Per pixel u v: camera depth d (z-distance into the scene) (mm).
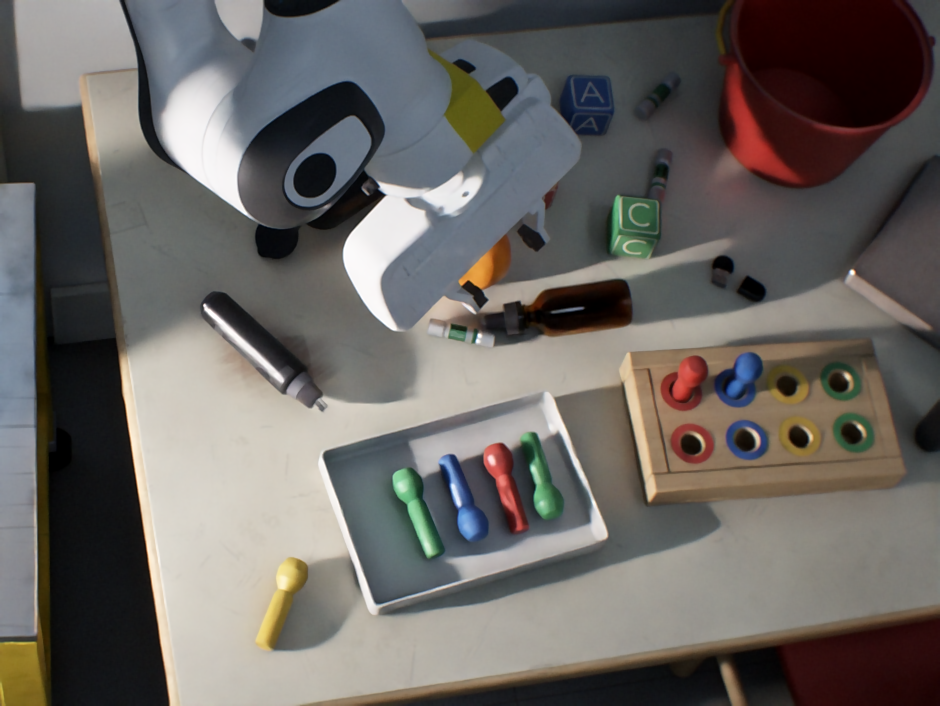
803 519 1446
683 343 1508
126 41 1614
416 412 1466
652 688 1933
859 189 1585
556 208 1557
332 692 1362
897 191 1587
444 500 1432
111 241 1517
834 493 1457
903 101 1516
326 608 1391
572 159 1410
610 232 1530
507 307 1484
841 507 1452
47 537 1747
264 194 1245
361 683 1367
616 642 1392
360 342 1490
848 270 1549
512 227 1546
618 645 1391
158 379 1465
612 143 1589
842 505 1453
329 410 1462
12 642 1385
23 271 1506
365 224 1387
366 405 1466
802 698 1620
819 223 1567
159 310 1492
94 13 1572
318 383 1472
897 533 1445
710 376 1462
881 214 1575
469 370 1485
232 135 1246
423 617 1392
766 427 1446
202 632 1377
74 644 1917
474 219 1388
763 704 1932
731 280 1537
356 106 1242
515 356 1493
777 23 1585
